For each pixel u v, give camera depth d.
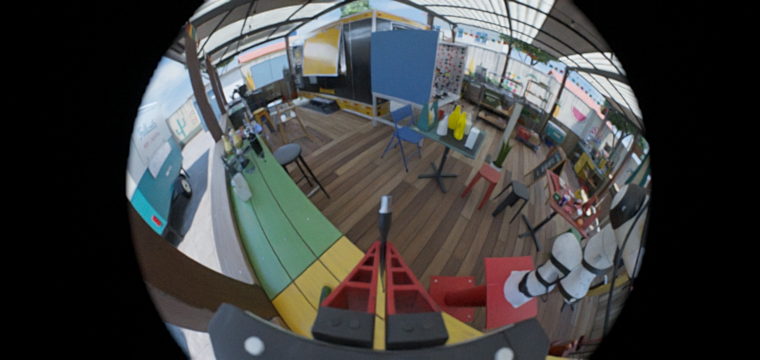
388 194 1.875
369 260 0.091
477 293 0.684
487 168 1.584
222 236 0.417
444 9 2.021
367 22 1.676
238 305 0.192
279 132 2.965
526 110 3.482
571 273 0.196
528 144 3.106
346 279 0.064
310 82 3.745
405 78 1.860
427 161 2.302
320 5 1.504
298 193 0.659
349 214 1.680
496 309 0.435
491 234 1.527
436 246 1.461
